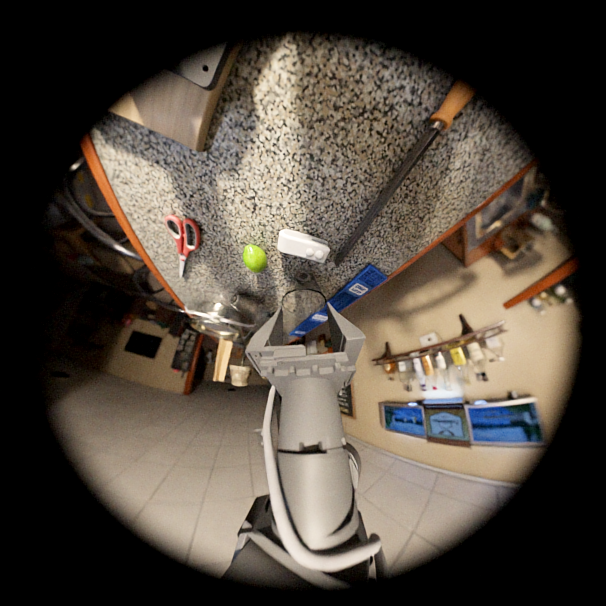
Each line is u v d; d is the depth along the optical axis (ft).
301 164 0.306
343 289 1.032
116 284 3.855
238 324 1.296
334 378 0.312
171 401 4.045
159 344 5.961
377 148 0.221
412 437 1.615
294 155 0.275
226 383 14.453
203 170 0.259
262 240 0.631
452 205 0.307
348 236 0.612
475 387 0.983
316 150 0.259
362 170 0.308
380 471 1.368
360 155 0.257
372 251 0.691
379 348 3.443
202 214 0.428
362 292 1.061
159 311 6.072
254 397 9.239
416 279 2.672
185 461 1.211
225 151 0.223
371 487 1.029
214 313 1.177
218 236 0.563
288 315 1.558
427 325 2.245
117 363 3.565
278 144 0.235
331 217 0.519
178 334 6.730
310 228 0.578
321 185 0.382
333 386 0.312
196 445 1.894
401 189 0.338
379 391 2.963
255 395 10.037
